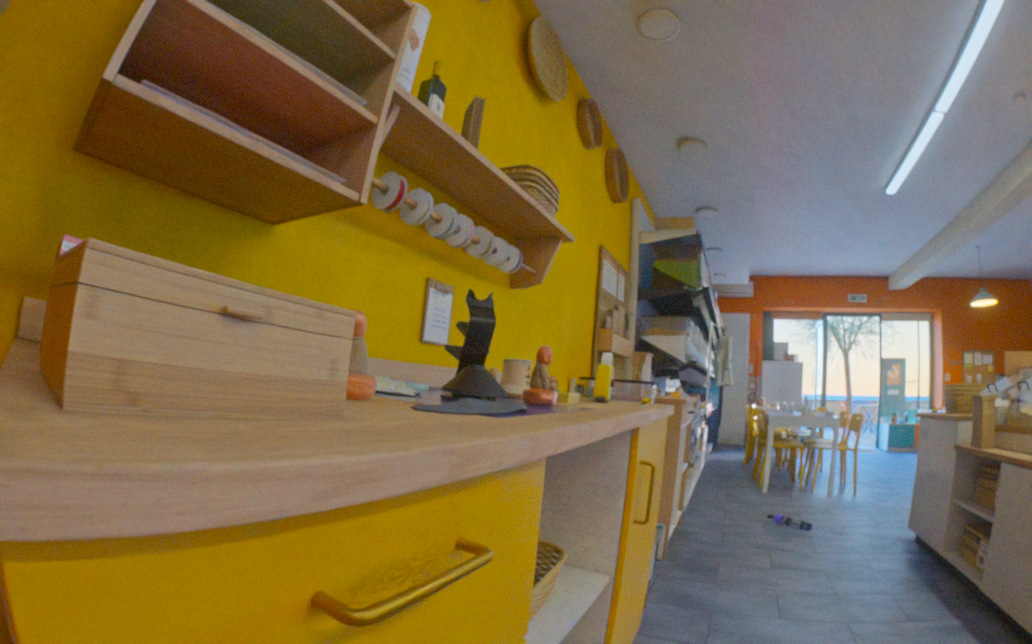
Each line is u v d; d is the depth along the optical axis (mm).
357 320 555
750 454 5062
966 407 1594
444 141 961
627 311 3130
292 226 812
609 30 1931
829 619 1242
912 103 2235
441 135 934
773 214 4671
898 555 1710
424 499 303
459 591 337
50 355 182
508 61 1594
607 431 669
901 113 2383
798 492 3444
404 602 223
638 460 969
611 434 690
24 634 64
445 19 1222
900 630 1019
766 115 2907
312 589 205
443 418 468
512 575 425
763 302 7172
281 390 297
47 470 87
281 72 502
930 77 1926
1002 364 4781
